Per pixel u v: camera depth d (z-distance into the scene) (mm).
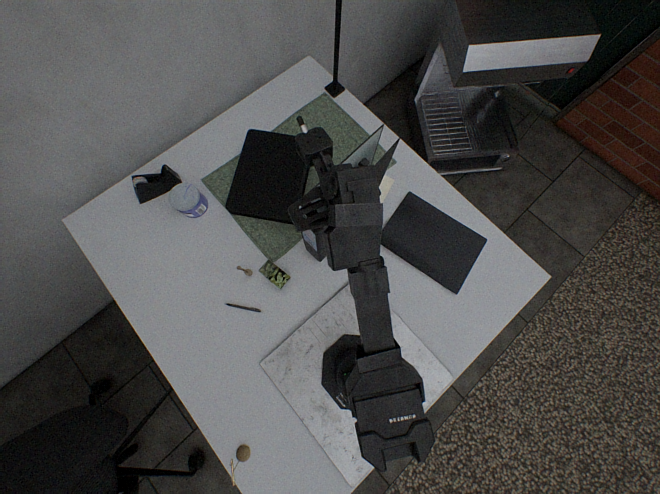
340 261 287
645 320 1522
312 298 817
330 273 837
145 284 826
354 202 281
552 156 1794
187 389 750
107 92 765
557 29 1140
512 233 1652
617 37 1418
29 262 988
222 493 1302
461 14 1161
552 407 1405
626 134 1602
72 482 791
